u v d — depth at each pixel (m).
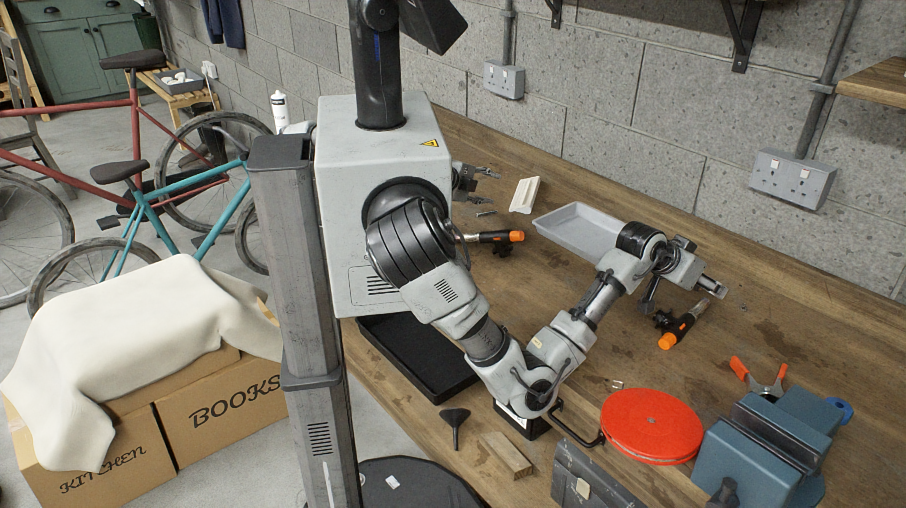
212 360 1.934
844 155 1.212
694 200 1.515
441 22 0.801
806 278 1.328
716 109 1.388
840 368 1.187
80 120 4.733
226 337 1.889
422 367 2.142
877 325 1.247
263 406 2.122
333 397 1.138
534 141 1.895
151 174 3.927
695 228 1.505
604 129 1.660
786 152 1.293
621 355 1.216
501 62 1.878
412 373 2.024
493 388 0.918
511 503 1.693
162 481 1.974
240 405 2.057
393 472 1.710
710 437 0.848
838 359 1.208
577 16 1.611
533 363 0.940
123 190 3.736
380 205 0.818
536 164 1.878
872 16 1.099
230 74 3.895
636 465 1.123
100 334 1.723
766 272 1.397
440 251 0.758
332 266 0.897
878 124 1.149
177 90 4.150
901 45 1.081
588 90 1.658
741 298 1.375
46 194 2.652
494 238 1.482
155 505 1.916
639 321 1.306
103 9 4.763
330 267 0.898
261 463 2.045
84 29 4.720
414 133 0.898
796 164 1.266
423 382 2.080
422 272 0.774
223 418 2.037
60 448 1.665
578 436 1.173
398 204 0.810
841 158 1.218
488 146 2.033
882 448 1.028
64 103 4.909
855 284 1.268
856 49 1.135
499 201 1.768
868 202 1.208
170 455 2.075
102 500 1.860
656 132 1.534
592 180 1.718
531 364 0.938
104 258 3.099
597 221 1.650
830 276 1.293
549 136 1.836
